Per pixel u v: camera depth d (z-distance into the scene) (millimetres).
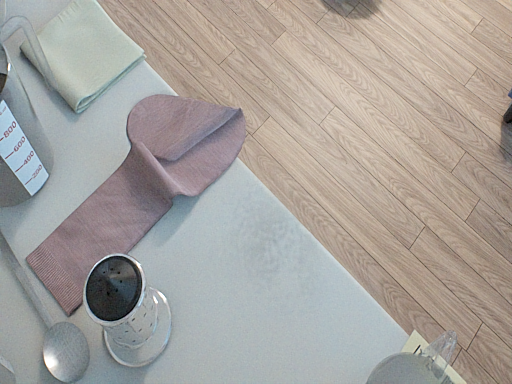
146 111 602
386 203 1383
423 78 1567
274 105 1503
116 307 390
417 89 1548
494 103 1536
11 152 485
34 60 619
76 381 469
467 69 1587
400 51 1608
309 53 1591
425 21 1664
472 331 1248
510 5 1705
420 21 1663
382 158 1442
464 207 1387
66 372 476
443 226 1361
